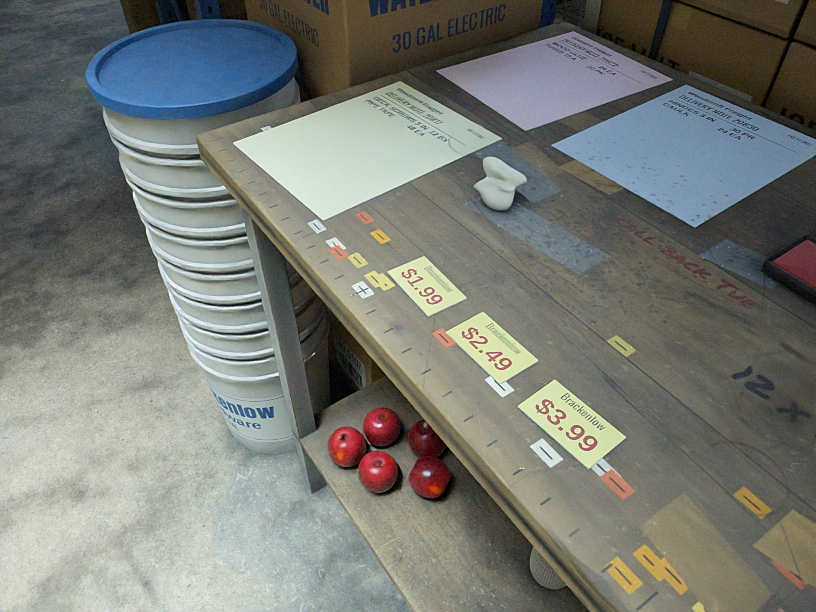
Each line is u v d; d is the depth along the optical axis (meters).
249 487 1.460
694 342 0.580
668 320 0.600
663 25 0.994
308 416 1.261
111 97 0.886
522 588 1.075
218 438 1.556
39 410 1.623
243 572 1.322
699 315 0.604
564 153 0.810
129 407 1.626
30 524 1.403
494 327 0.594
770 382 0.546
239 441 1.529
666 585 0.426
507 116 0.878
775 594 0.421
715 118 0.866
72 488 1.465
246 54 0.998
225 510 1.421
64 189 2.328
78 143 2.558
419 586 1.080
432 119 0.875
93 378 1.695
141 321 1.843
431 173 0.782
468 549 1.124
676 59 1.004
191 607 1.273
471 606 1.055
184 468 1.498
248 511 1.418
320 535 1.377
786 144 0.816
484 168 0.722
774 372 0.554
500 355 0.570
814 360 0.563
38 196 2.298
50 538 1.380
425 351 0.577
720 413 0.524
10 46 3.249
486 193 0.718
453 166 0.793
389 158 0.805
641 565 0.436
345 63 0.957
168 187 0.974
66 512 1.423
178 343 1.780
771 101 0.908
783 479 0.481
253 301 1.150
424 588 1.077
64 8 3.617
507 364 0.562
